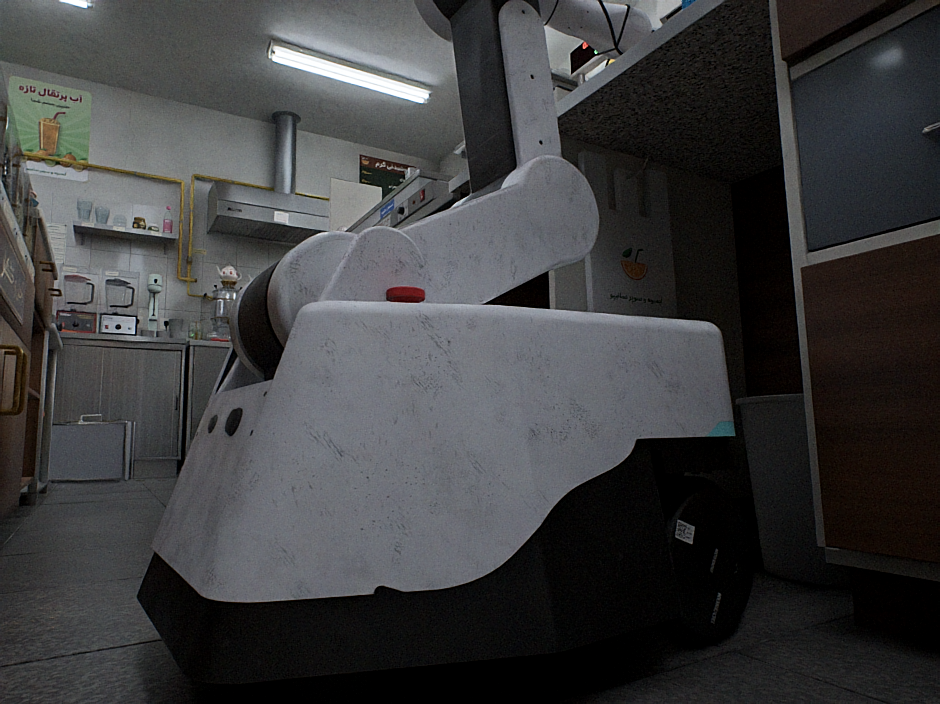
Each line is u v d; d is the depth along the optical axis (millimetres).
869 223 739
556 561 558
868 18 743
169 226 4639
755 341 1503
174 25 4012
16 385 1150
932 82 690
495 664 663
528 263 816
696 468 687
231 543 514
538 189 842
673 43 1002
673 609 619
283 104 4992
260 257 5102
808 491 979
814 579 971
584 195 893
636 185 1372
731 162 1455
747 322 1525
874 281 711
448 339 601
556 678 623
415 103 5010
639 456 650
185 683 627
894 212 716
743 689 590
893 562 695
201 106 5002
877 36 744
